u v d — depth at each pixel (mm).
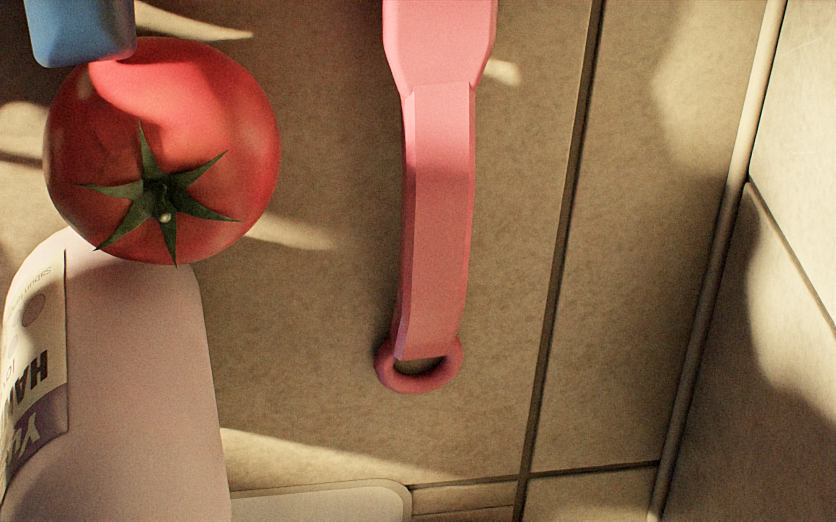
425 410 500
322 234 447
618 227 467
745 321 465
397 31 379
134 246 382
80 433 362
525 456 526
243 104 372
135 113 361
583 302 484
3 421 393
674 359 508
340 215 444
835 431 409
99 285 401
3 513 372
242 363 472
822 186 408
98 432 361
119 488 357
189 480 366
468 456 518
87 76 367
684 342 504
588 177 452
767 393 452
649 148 450
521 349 491
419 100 393
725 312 481
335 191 438
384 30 383
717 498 497
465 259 429
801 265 428
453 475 523
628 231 469
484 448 517
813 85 409
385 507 525
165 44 372
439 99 394
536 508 542
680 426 524
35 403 377
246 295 456
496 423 511
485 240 460
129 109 361
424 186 406
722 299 482
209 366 416
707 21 426
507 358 493
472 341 485
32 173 414
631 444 530
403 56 385
